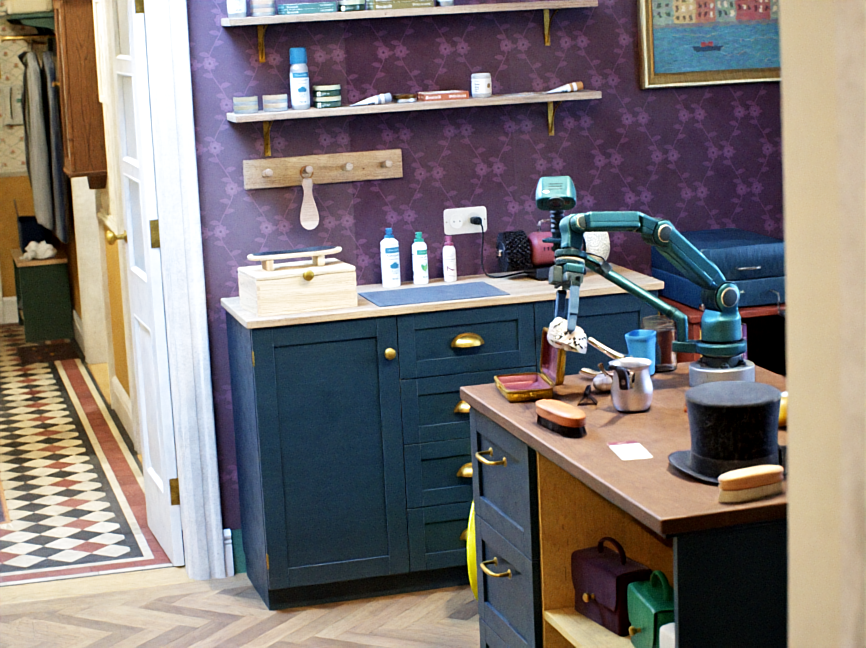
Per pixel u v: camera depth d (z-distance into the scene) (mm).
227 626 5450
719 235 5919
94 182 7970
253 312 5449
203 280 5742
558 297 4040
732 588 3285
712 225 6198
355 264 5890
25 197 10789
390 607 5555
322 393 5467
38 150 9474
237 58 5686
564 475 3967
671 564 4070
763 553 3291
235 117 5564
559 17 5940
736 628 3301
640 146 6084
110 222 7853
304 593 5595
